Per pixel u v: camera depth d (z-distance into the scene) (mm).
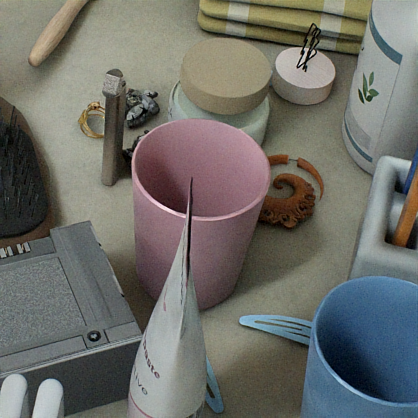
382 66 664
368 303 566
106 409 594
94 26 803
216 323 636
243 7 784
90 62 777
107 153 681
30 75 765
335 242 682
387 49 655
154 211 584
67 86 760
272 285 656
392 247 608
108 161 685
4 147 688
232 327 635
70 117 740
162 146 626
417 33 638
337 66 791
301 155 729
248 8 783
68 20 781
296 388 610
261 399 604
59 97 752
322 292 655
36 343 563
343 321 570
